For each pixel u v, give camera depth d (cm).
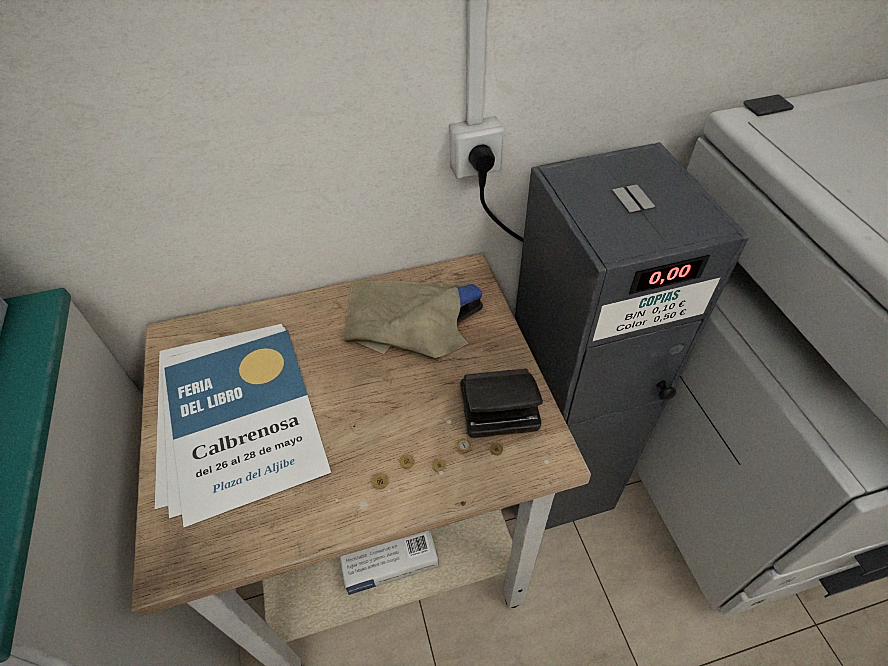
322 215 101.7
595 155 99.5
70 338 91.6
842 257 81.1
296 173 94.3
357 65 84.3
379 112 90.6
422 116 93.2
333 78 84.7
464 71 89.6
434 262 117.9
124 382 108.5
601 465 135.0
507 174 106.6
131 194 89.1
